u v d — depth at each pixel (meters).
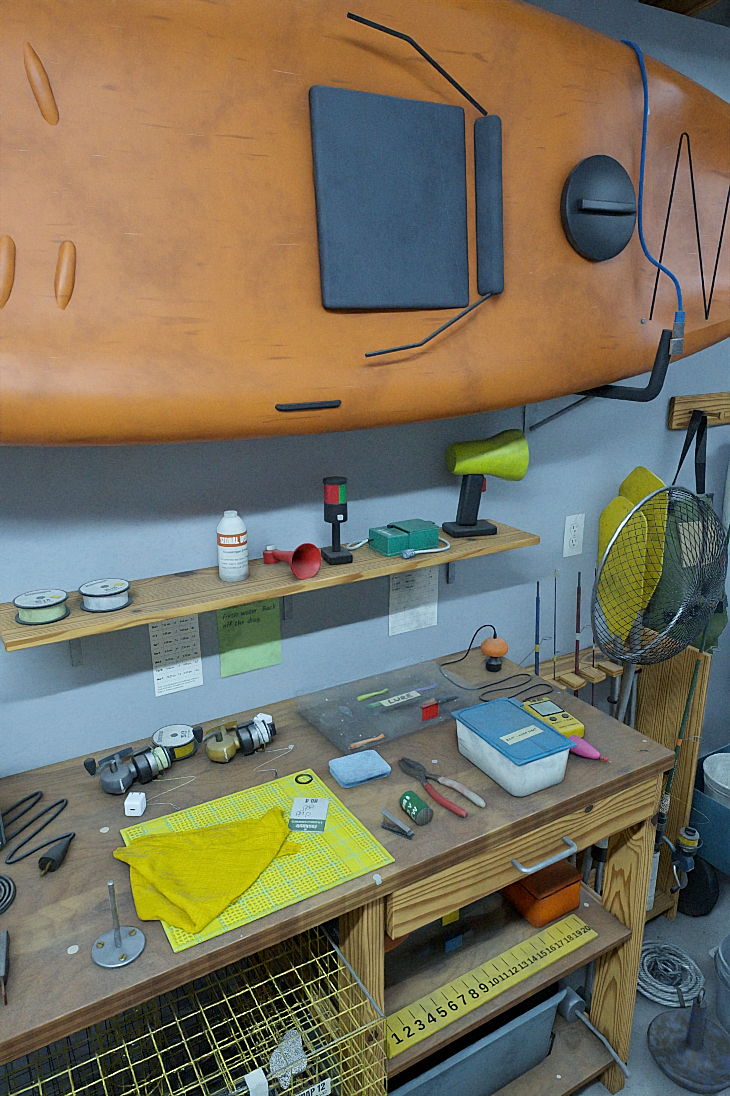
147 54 1.095
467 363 1.396
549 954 1.566
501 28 1.308
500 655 1.818
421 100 1.316
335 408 1.279
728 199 1.652
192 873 1.170
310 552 1.492
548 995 1.724
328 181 1.238
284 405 1.222
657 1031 1.873
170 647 1.549
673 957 2.105
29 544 1.365
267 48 1.175
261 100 1.192
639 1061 1.851
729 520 2.304
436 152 1.329
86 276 1.103
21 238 1.050
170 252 1.159
